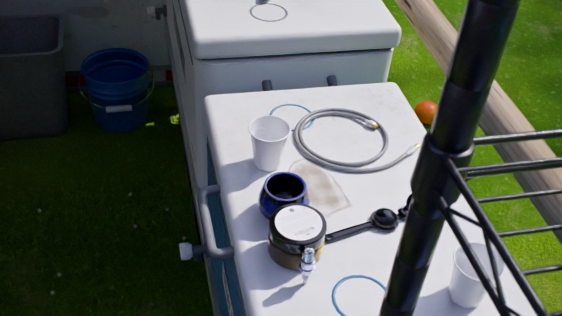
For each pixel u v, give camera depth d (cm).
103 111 232.7
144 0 236.7
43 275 187.5
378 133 116.5
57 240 197.9
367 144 113.8
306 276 87.4
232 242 96.8
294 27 135.6
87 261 192.7
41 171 220.6
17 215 203.2
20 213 205.2
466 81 33.8
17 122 226.1
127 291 185.5
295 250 87.2
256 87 140.2
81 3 232.0
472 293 85.2
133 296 184.4
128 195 212.6
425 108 253.3
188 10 138.4
